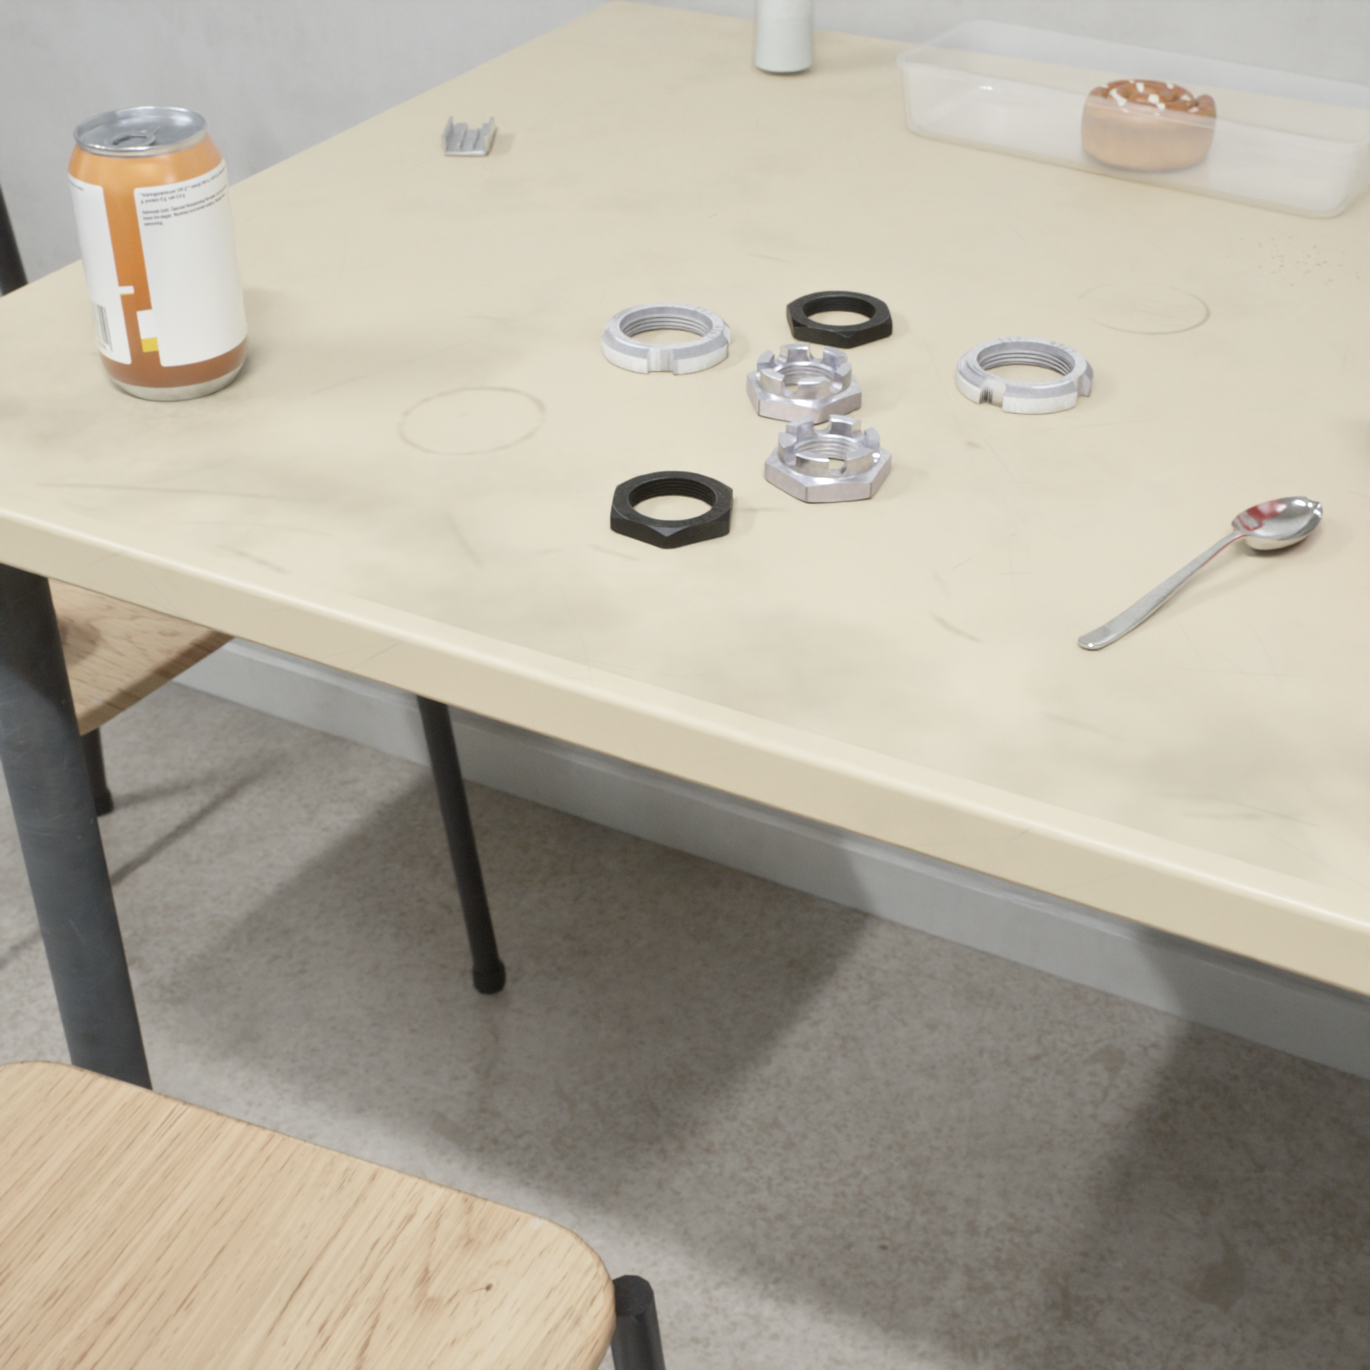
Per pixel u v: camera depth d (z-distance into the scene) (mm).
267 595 770
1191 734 688
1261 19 1245
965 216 1088
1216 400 901
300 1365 821
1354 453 858
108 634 1281
